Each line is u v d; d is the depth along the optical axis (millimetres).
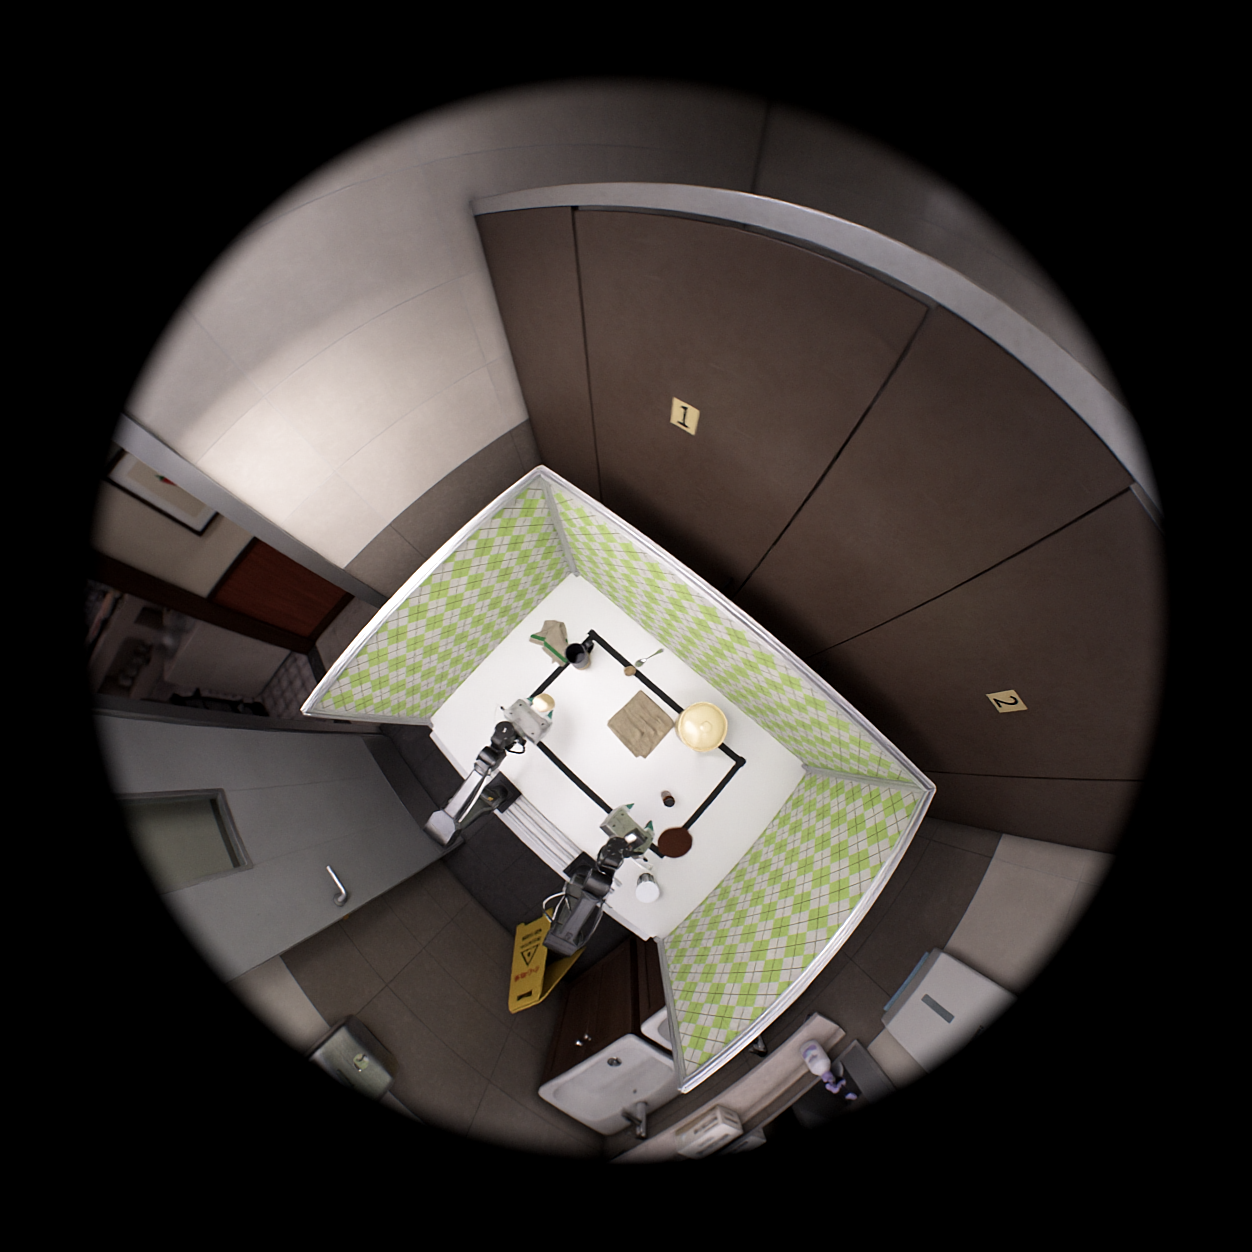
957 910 517
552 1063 655
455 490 1112
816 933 487
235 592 1244
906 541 435
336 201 217
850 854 611
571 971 1316
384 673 810
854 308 248
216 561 1049
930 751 704
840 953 737
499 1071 550
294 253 240
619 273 414
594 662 1293
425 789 1709
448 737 1180
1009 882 434
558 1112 471
